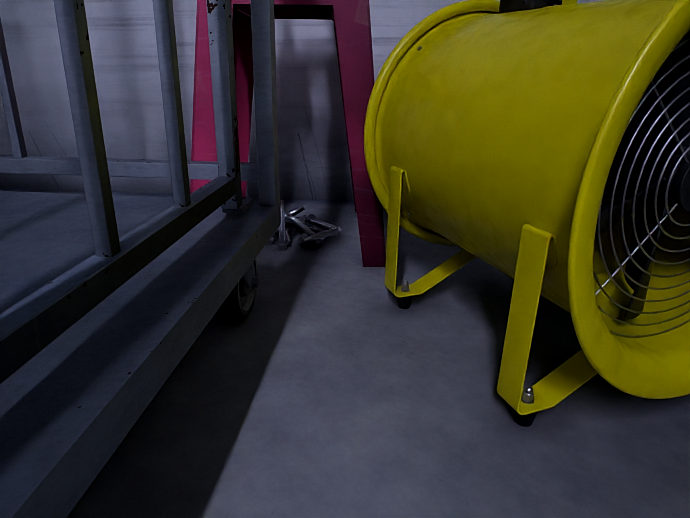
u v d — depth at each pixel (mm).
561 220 376
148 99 1200
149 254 353
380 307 703
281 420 476
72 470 226
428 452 439
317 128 1183
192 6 1112
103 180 298
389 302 718
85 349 301
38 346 242
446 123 516
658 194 436
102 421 249
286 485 402
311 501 387
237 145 540
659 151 420
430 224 651
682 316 500
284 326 648
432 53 592
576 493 397
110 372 279
